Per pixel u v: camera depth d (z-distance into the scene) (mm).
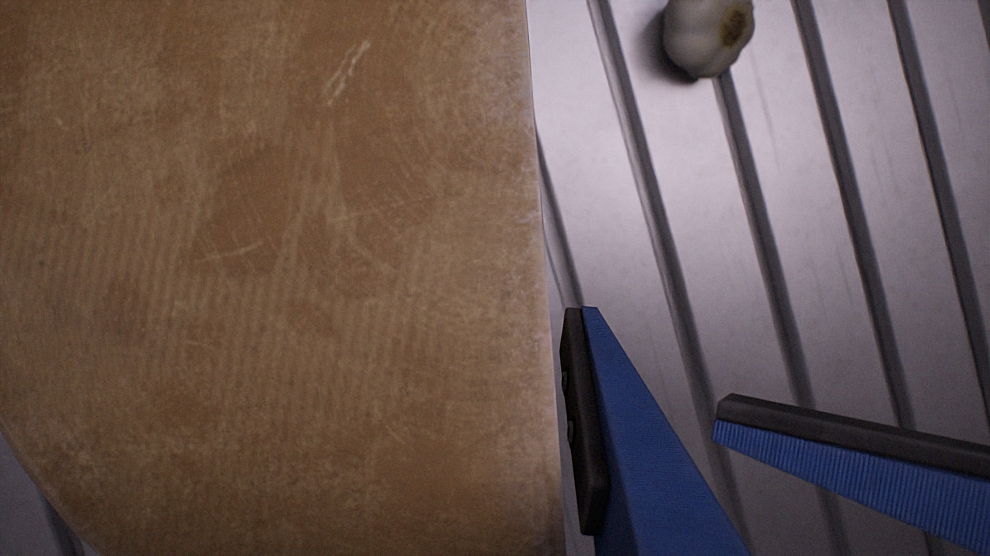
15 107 87
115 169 86
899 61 412
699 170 400
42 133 87
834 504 419
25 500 363
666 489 72
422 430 83
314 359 84
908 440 72
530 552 82
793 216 407
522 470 83
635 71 394
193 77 86
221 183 85
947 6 415
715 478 407
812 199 408
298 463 84
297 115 86
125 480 84
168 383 85
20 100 87
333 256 85
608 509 78
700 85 399
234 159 86
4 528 362
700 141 399
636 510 69
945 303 420
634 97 395
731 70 401
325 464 84
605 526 79
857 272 413
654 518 69
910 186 415
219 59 87
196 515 84
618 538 72
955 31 416
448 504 83
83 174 86
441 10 86
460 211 85
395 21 86
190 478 84
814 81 419
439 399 84
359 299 84
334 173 85
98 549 84
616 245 395
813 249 409
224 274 85
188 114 86
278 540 83
